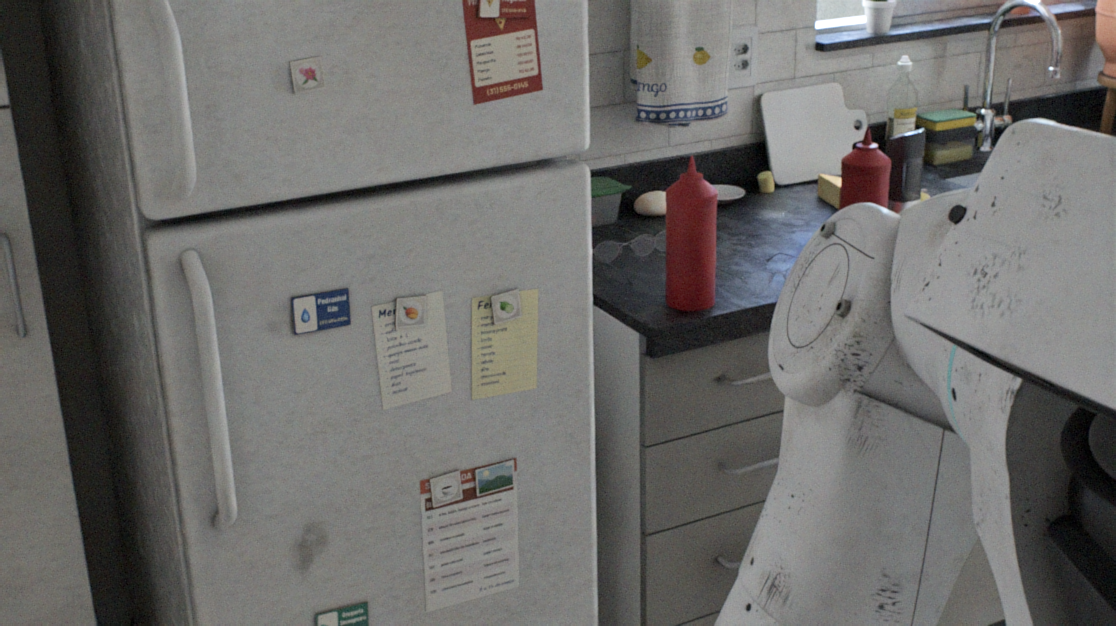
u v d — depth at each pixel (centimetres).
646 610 232.2
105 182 184.2
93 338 224.4
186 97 156.4
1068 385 34.3
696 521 231.6
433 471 192.9
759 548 65.1
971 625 273.6
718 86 266.9
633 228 259.2
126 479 220.8
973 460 50.0
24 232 182.8
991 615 275.6
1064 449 41.5
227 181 166.7
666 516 227.9
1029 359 35.6
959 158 295.5
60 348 231.5
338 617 192.4
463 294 186.5
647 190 273.7
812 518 62.4
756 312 220.6
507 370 193.4
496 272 187.9
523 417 197.2
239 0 160.8
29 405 190.1
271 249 171.9
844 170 229.3
